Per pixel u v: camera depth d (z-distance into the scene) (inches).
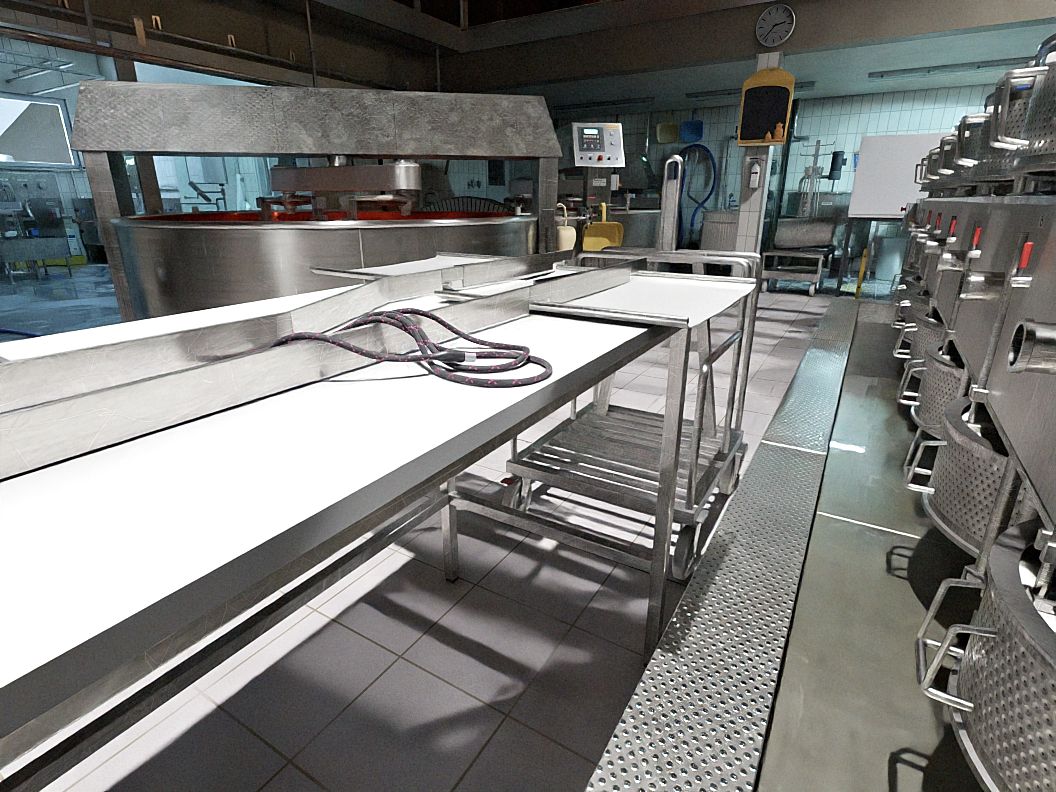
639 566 47.16
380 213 195.22
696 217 361.91
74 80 362.27
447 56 285.36
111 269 138.52
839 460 85.90
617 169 360.50
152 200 183.36
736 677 39.25
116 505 12.47
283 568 12.64
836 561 61.95
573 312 31.58
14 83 338.11
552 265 51.74
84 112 123.78
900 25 191.32
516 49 265.17
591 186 192.45
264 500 12.67
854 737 41.69
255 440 15.83
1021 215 49.18
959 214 87.39
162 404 16.28
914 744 41.15
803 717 43.31
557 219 154.94
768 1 207.30
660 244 72.77
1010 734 26.59
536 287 32.59
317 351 20.50
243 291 104.94
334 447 15.38
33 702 8.19
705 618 44.76
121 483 13.44
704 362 54.47
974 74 252.65
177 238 104.45
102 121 124.95
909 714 43.54
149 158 180.57
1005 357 45.36
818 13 202.05
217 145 130.81
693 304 35.67
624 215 206.00
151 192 182.72
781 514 59.54
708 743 34.49
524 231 133.34
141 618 9.32
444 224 110.94
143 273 112.77
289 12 216.53
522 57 264.72
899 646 50.16
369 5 227.36
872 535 66.73
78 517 12.00
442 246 112.46
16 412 13.52
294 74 218.44
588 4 242.77
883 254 287.25
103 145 126.39
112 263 138.15
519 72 267.57
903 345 153.38
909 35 190.90
